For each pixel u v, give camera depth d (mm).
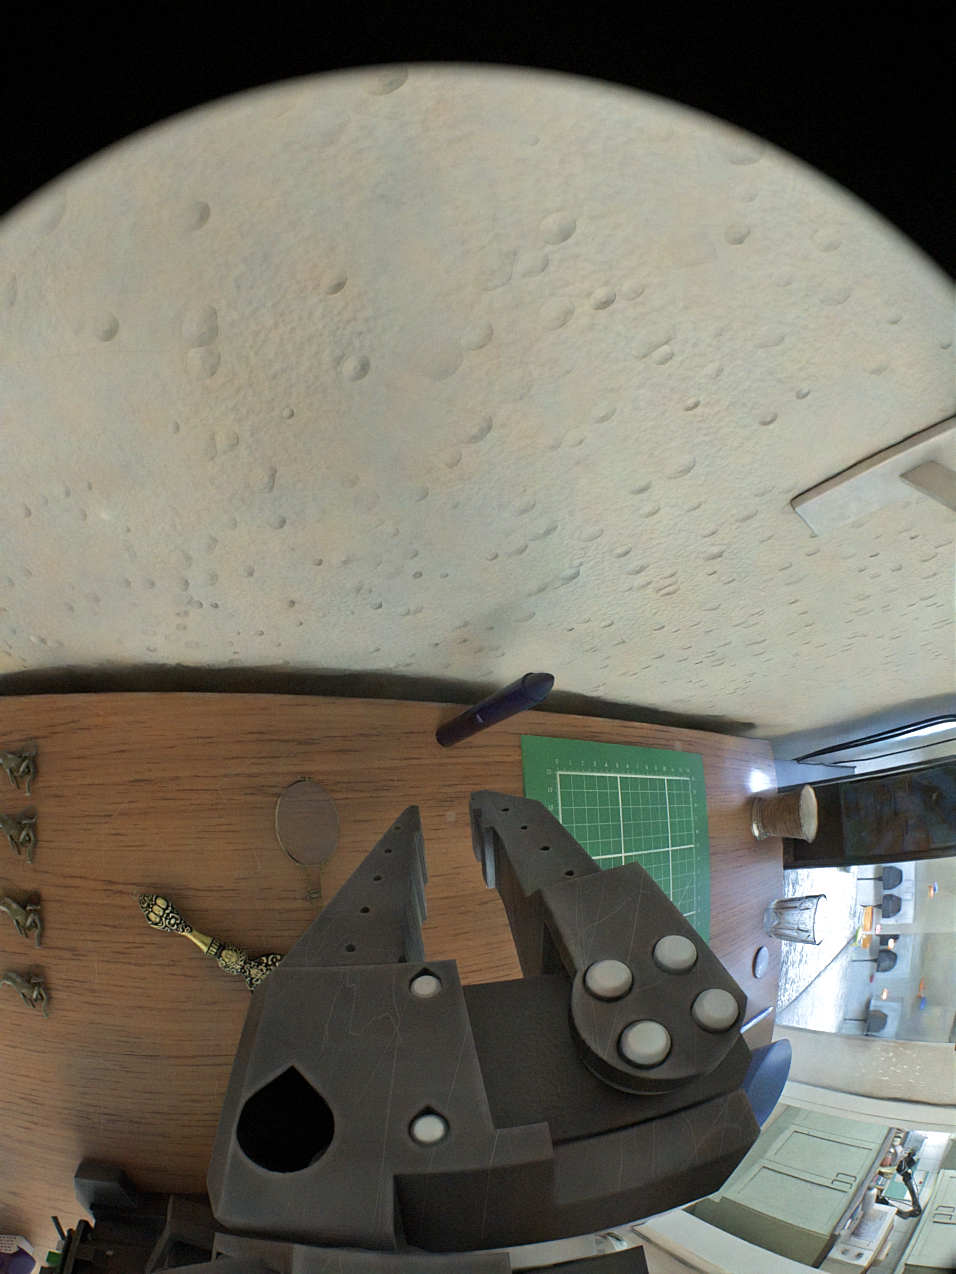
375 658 212
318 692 254
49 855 143
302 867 189
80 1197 93
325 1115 51
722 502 96
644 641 200
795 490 82
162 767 172
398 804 214
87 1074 129
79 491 71
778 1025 918
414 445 84
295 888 189
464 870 223
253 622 162
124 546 99
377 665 221
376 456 87
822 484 74
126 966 150
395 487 99
